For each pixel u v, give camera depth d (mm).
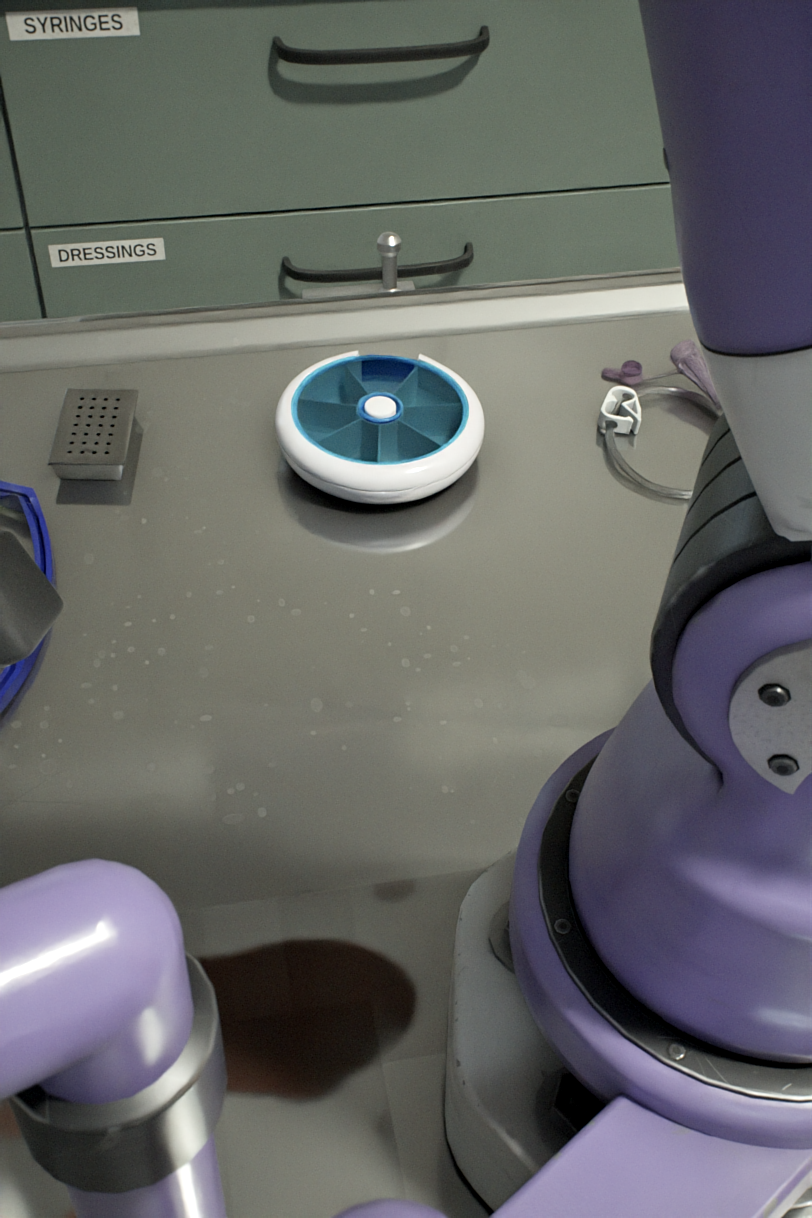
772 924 280
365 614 550
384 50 1268
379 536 580
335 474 575
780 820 269
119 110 1298
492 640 544
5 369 645
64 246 1385
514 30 1317
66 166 1327
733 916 283
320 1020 432
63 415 607
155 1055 139
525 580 567
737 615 242
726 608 243
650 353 673
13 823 478
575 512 595
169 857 471
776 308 202
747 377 215
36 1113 141
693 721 264
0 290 1406
